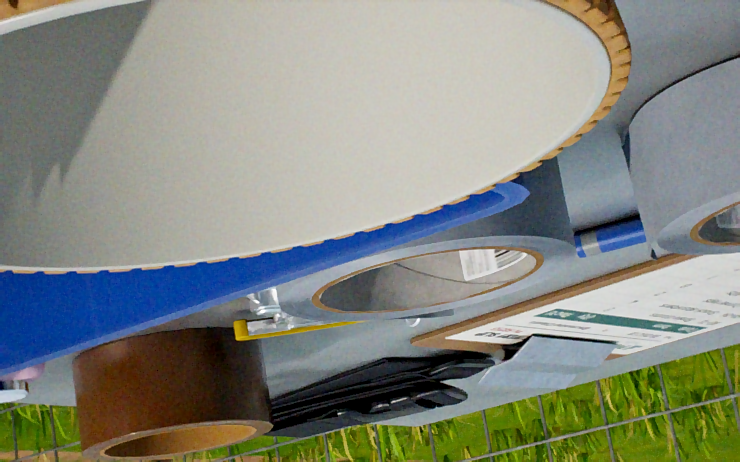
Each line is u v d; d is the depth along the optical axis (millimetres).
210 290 518
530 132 213
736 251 606
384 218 232
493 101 219
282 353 876
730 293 907
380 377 985
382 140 233
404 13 231
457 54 224
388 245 488
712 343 1098
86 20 237
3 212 223
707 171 525
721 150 522
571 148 593
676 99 538
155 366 768
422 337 892
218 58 241
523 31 211
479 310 854
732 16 487
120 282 539
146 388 766
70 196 230
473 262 603
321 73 238
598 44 176
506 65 216
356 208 234
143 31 240
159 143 237
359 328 846
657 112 546
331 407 1011
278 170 238
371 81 234
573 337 959
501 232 520
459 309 842
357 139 235
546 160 549
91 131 234
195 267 522
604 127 575
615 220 712
